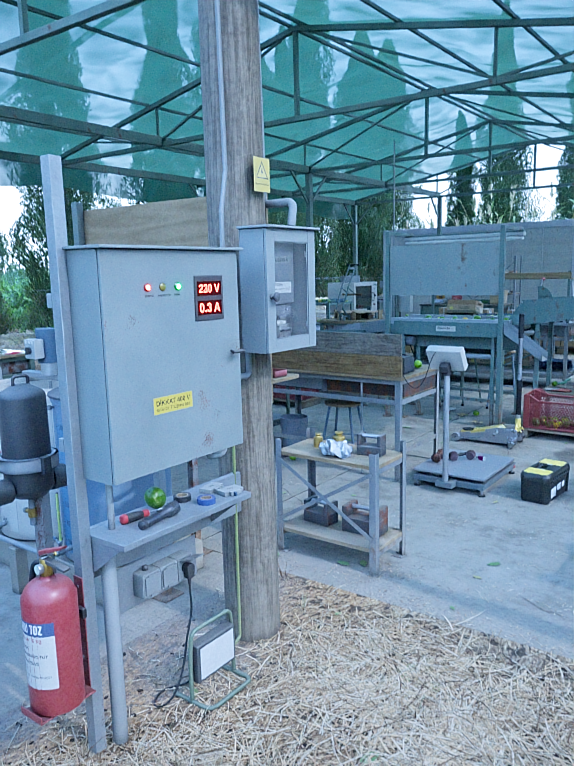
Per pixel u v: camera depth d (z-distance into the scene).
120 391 1.866
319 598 3.070
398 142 10.670
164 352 1.988
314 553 3.564
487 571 3.306
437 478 4.546
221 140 2.380
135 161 9.318
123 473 1.899
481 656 2.580
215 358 2.171
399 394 4.642
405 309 7.481
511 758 2.042
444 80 7.800
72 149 8.310
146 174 9.758
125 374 1.876
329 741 2.128
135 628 2.846
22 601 1.869
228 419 2.247
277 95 7.881
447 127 10.275
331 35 5.994
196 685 2.434
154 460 1.991
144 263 1.899
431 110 9.411
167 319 1.987
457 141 11.293
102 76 6.576
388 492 4.516
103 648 2.698
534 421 5.842
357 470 5.031
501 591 3.098
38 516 2.544
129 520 2.075
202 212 3.632
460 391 7.692
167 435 2.026
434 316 7.187
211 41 2.378
